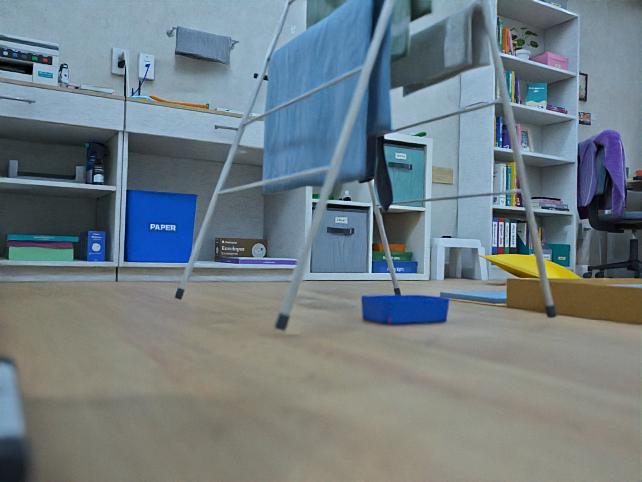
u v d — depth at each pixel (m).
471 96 3.647
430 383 0.626
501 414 0.511
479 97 3.586
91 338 0.862
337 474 0.362
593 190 3.732
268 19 3.082
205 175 2.882
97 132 2.262
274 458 0.386
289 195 2.780
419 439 0.435
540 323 1.231
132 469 0.360
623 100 4.616
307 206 2.635
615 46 4.569
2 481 0.312
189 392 0.556
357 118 1.145
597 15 4.460
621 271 4.565
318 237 2.767
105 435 0.423
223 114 2.420
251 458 0.385
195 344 0.835
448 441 0.432
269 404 0.522
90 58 2.640
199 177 2.867
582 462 0.396
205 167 2.882
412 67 1.357
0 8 2.463
